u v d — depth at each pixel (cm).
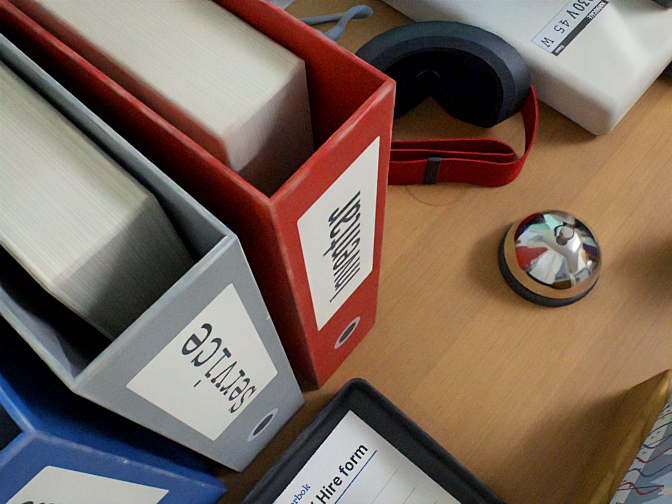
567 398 50.2
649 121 60.9
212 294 23.3
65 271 23.0
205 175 25.0
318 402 50.7
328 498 47.1
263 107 26.2
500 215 57.2
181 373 25.8
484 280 54.6
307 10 68.2
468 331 52.8
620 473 41.3
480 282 54.6
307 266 29.4
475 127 61.2
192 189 28.4
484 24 59.8
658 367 51.0
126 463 27.1
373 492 47.1
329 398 50.8
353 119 23.8
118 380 21.7
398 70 60.4
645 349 51.7
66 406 25.5
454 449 48.9
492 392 50.6
